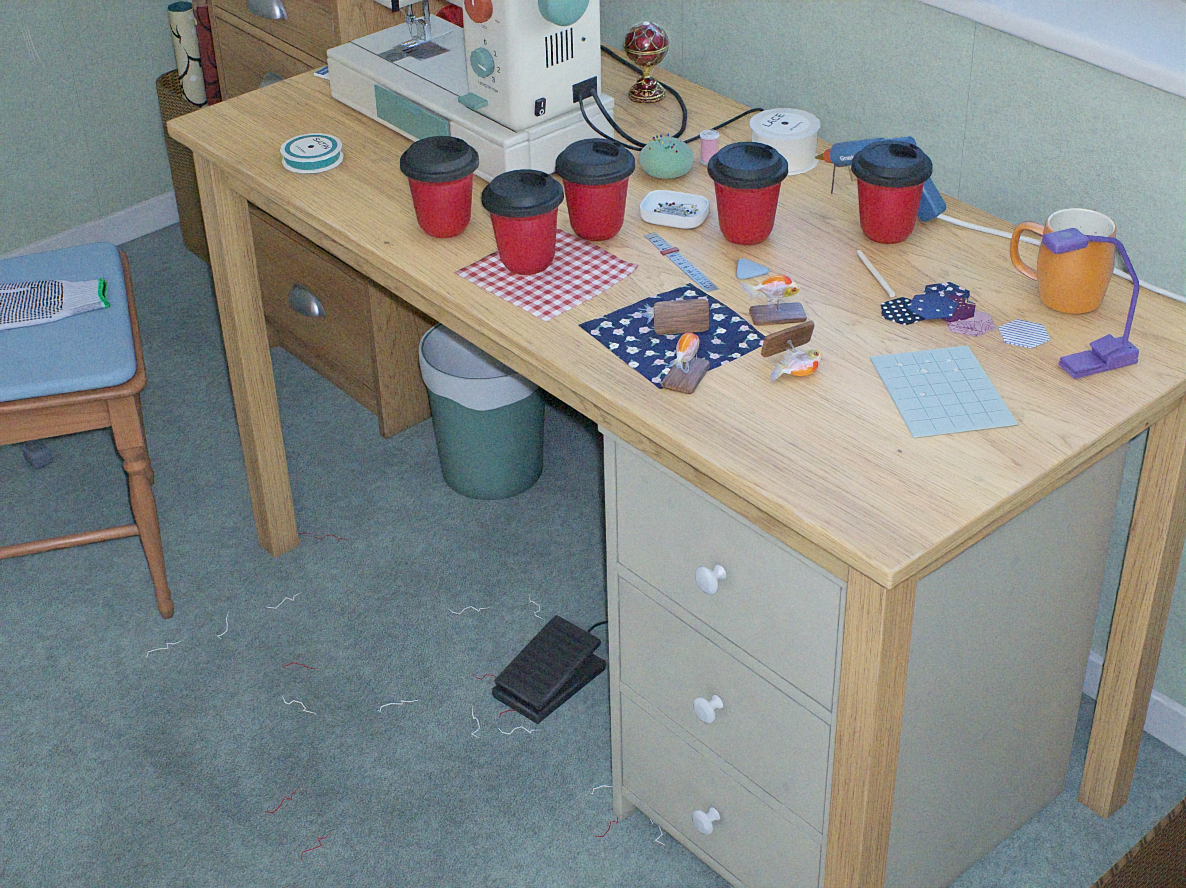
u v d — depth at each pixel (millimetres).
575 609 2737
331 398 3213
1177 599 2371
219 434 3132
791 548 1840
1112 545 2422
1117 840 2340
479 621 2720
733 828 2174
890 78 2386
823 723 1936
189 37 3401
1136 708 2263
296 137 2354
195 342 3375
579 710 2561
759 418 1846
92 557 2865
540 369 1967
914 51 2334
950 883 2288
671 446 1833
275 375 3278
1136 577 2149
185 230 3625
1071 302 1978
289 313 3200
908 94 2373
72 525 2933
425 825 2392
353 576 2812
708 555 1975
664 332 1965
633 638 2172
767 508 1750
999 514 1736
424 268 2108
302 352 3293
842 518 1710
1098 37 2087
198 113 2465
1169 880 2204
